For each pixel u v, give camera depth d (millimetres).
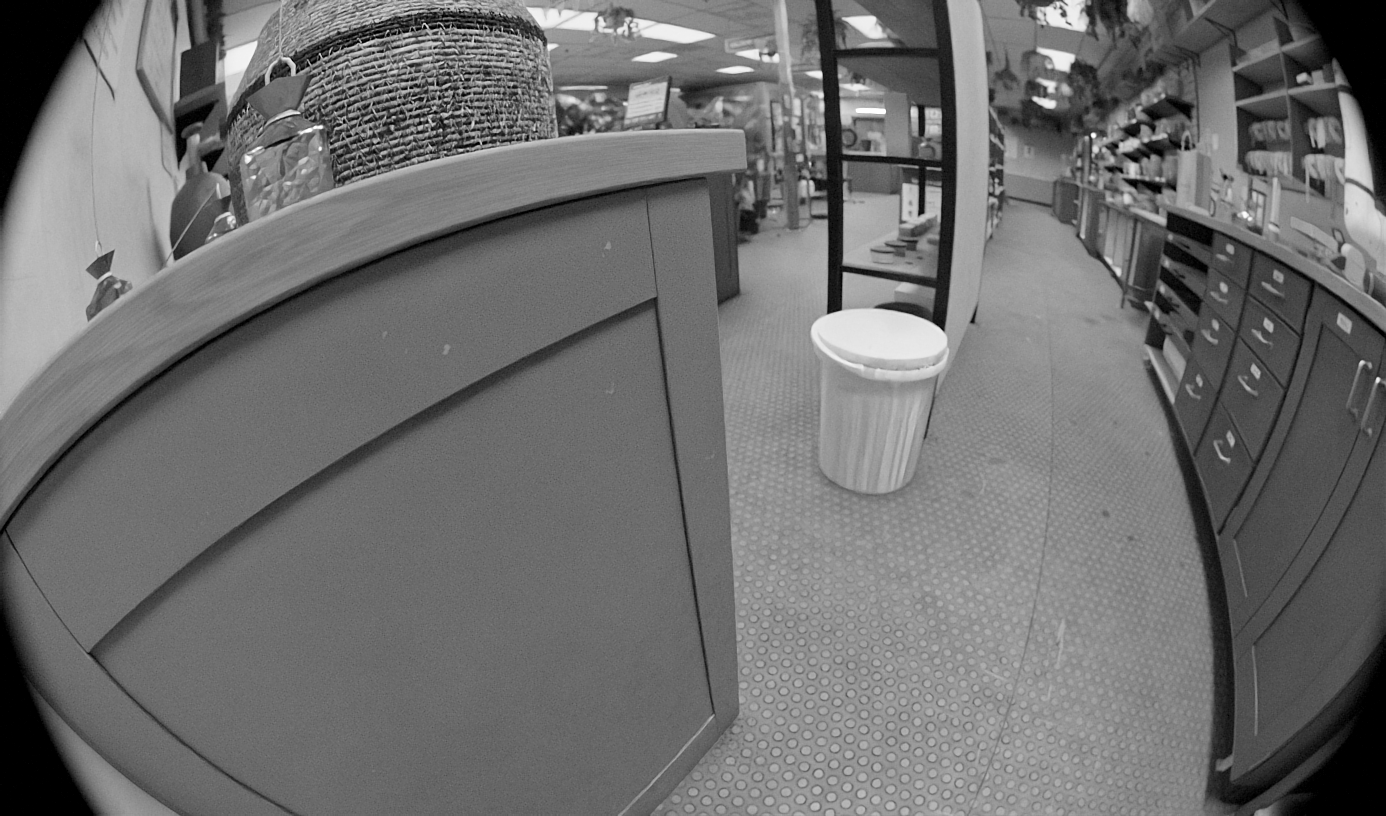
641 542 368
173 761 64
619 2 3479
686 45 5625
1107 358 1815
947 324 1270
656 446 351
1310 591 209
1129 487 1053
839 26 3731
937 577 953
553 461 274
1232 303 731
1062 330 2140
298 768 141
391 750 201
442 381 199
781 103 3864
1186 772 315
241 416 121
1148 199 2560
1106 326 2191
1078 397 1532
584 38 4595
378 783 191
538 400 254
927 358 1002
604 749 409
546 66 306
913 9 1091
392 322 171
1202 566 711
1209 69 966
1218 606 587
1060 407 1485
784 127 4014
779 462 1390
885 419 1097
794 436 1498
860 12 3865
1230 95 837
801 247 3965
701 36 5149
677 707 521
